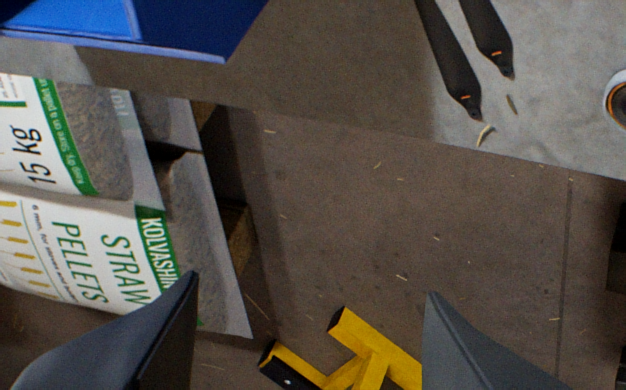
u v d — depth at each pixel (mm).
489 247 1806
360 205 1816
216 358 2364
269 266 2031
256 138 1754
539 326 1935
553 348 1974
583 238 1721
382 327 2081
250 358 2320
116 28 410
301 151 1749
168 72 493
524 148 469
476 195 1715
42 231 1665
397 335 2088
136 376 161
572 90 435
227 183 1870
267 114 1701
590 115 443
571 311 1875
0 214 1672
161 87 502
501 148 473
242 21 401
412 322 2039
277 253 1991
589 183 1620
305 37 452
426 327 233
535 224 1728
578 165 467
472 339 204
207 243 1738
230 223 1867
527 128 459
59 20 416
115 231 1628
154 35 338
